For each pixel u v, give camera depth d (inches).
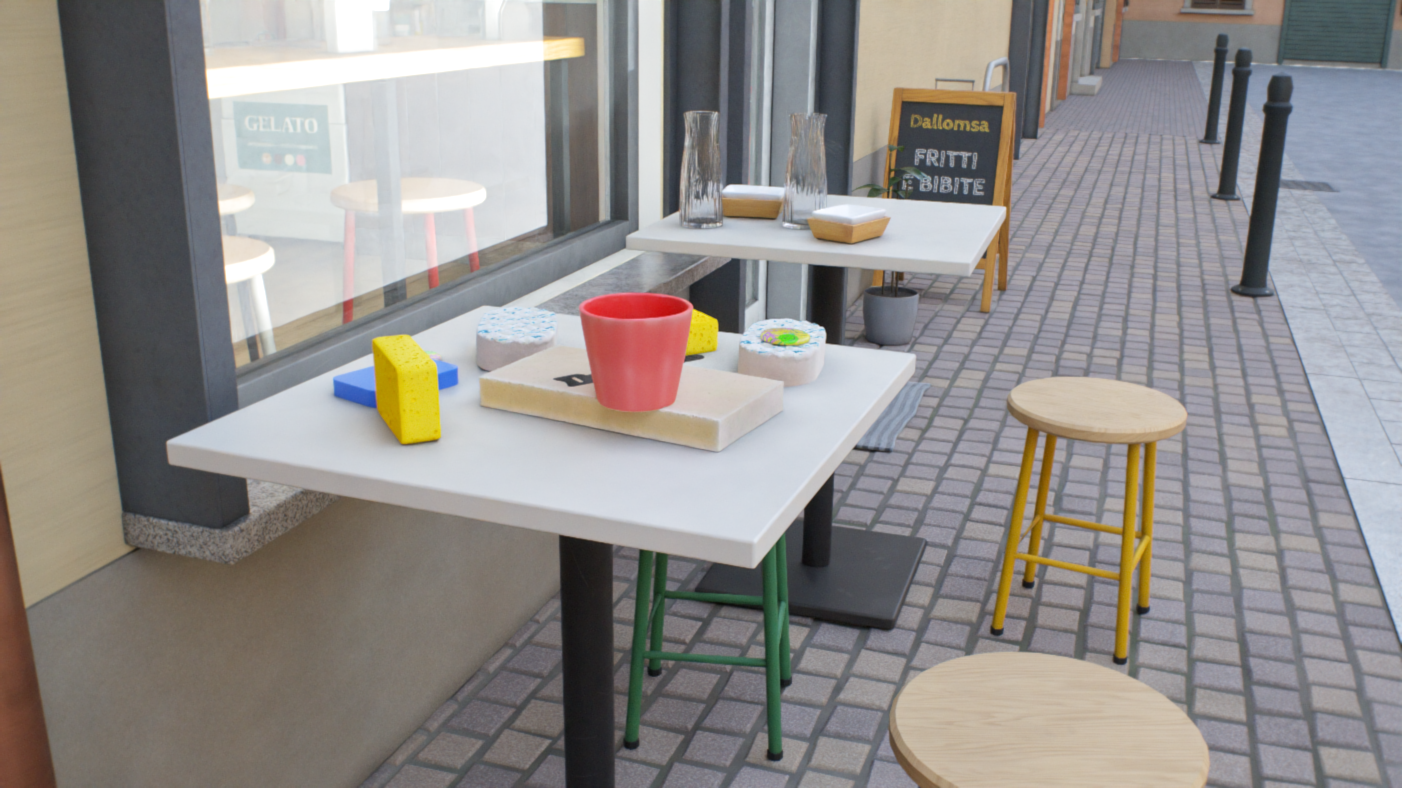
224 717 63.60
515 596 94.15
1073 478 126.87
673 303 50.04
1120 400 92.71
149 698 58.27
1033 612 99.77
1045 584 104.10
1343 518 118.08
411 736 81.72
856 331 180.12
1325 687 89.24
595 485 44.73
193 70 49.40
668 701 86.40
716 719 84.34
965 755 49.42
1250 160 374.83
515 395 51.84
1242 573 106.52
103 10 48.50
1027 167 350.55
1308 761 80.18
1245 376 162.27
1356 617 98.97
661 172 113.14
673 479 45.39
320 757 72.14
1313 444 137.78
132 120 49.52
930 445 135.52
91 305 52.70
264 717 66.76
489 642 90.93
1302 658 92.86
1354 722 84.56
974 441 137.22
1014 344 174.35
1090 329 182.89
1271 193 200.42
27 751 46.24
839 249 85.42
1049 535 113.94
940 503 120.16
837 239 87.47
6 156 47.77
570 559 56.17
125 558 55.87
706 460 47.24
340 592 72.29
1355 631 96.83
